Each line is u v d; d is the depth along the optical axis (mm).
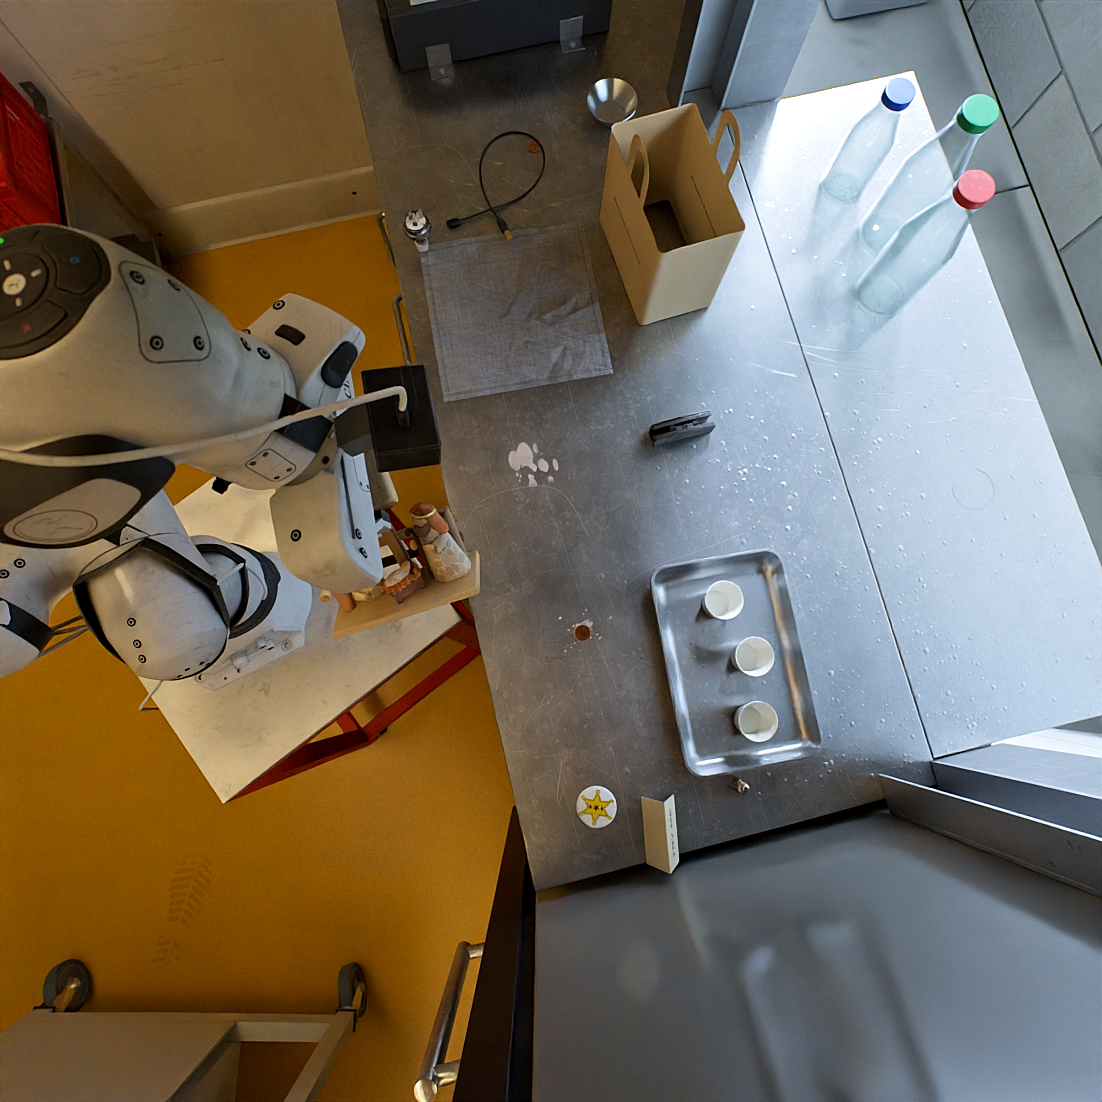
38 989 1798
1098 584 1016
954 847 785
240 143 1839
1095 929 556
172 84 1638
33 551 624
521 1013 674
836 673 992
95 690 1926
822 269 1100
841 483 1040
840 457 1047
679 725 950
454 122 1143
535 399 1060
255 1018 1604
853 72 2276
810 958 617
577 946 773
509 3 1084
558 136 1139
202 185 1944
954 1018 486
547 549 1021
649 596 1010
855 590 1013
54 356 293
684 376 1068
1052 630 1004
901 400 1063
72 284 294
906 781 898
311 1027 1587
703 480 1040
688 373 1069
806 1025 519
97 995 1795
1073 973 506
